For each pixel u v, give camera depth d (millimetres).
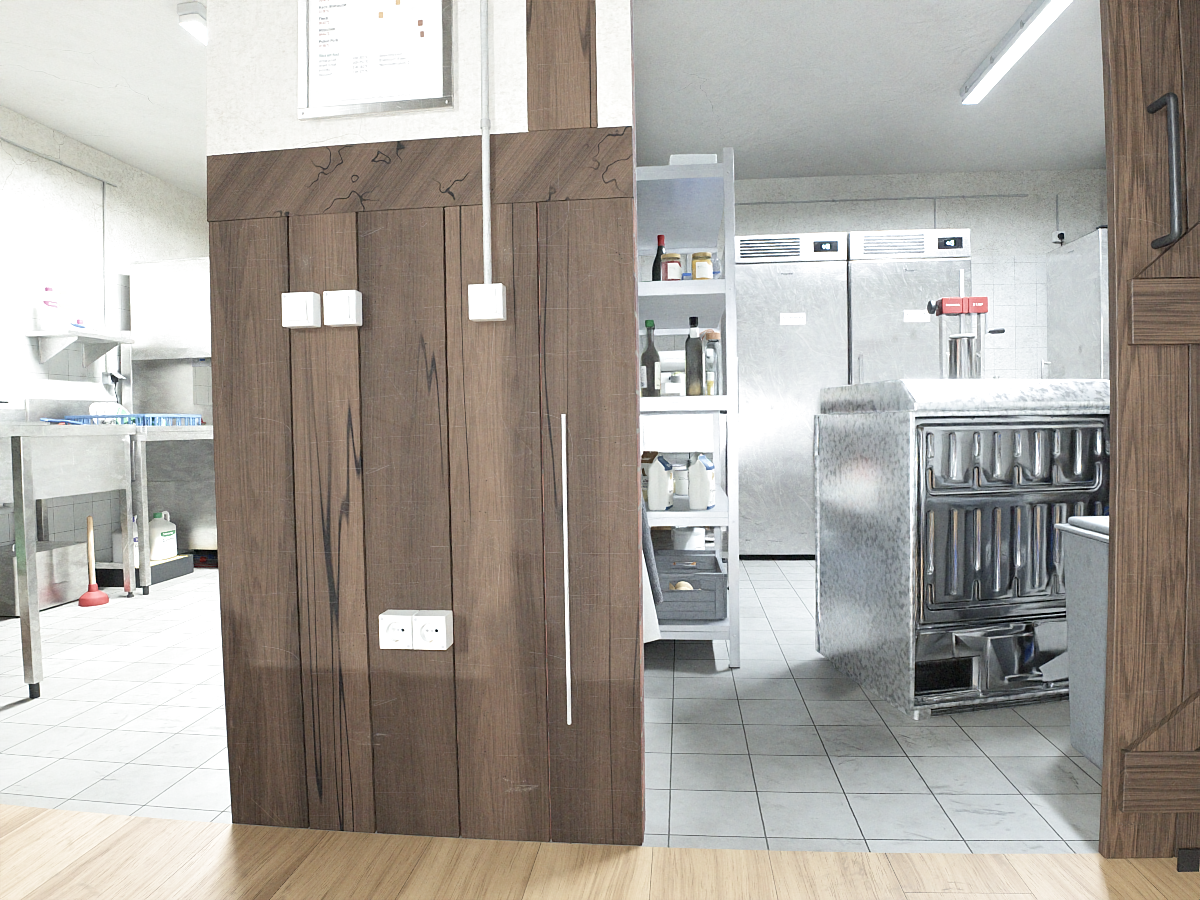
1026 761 1836
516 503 1519
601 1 1468
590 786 1523
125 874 1408
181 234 5298
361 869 1440
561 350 1500
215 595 3904
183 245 5321
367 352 1541
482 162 1485
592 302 1491
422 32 1498
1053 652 2189
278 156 1547
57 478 3384
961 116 4262
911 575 2085
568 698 1512
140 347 4611
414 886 1385
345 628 1564
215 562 4895
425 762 1557
